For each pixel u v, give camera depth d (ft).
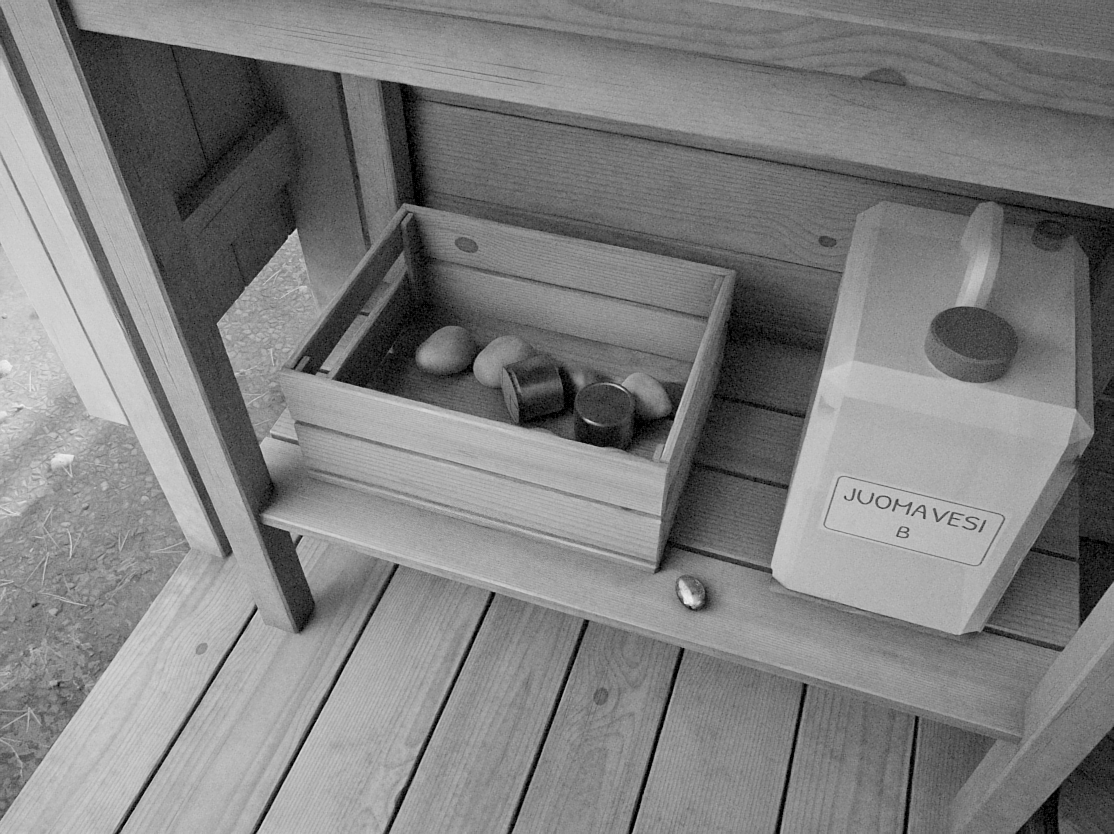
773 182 3.265
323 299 4.435
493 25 1.679
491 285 3.585
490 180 3.648
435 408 2.816
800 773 3.318
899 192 3.139
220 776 3.333
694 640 2.863
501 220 3.767
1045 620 2.889
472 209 3.776
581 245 3.316
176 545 4.010
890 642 2.848
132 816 3.244
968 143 1.551
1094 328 3.044
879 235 2.614
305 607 3.695
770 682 3.543
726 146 3.228
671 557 3.054
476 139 3.538
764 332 3.729
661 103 1.679
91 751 3.395
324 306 4.467
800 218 3.327
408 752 3.384
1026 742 2.624
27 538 4.010
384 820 3.229
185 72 3.270
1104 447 3.581
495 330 3.695
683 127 1.698
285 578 3.480
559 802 3.263
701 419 3.248
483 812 3.244
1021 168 1.551
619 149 3.371
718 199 3.381
